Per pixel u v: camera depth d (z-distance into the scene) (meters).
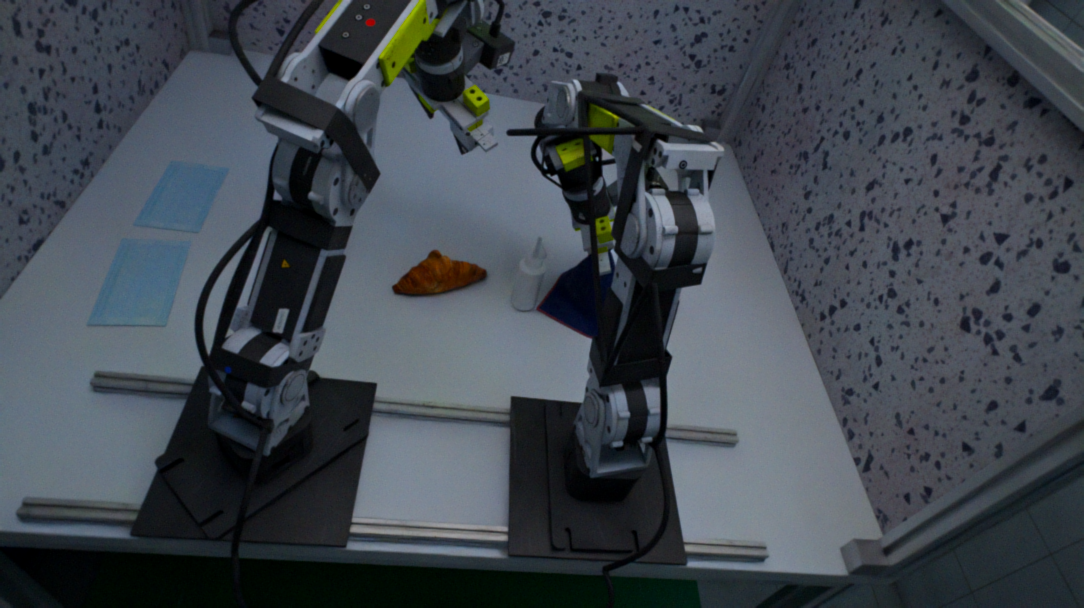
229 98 1.273
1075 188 0.689
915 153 0.937
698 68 1.463
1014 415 0.728
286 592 1.254
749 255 1.286
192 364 0.859
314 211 0.626
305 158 0.593
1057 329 0.690
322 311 0.673
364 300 0.997
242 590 1.240
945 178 0.874
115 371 0.829
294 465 0.758
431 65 0.749
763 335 1.136
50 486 0.719
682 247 0.593
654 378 0.727
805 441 0.993
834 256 1.101
